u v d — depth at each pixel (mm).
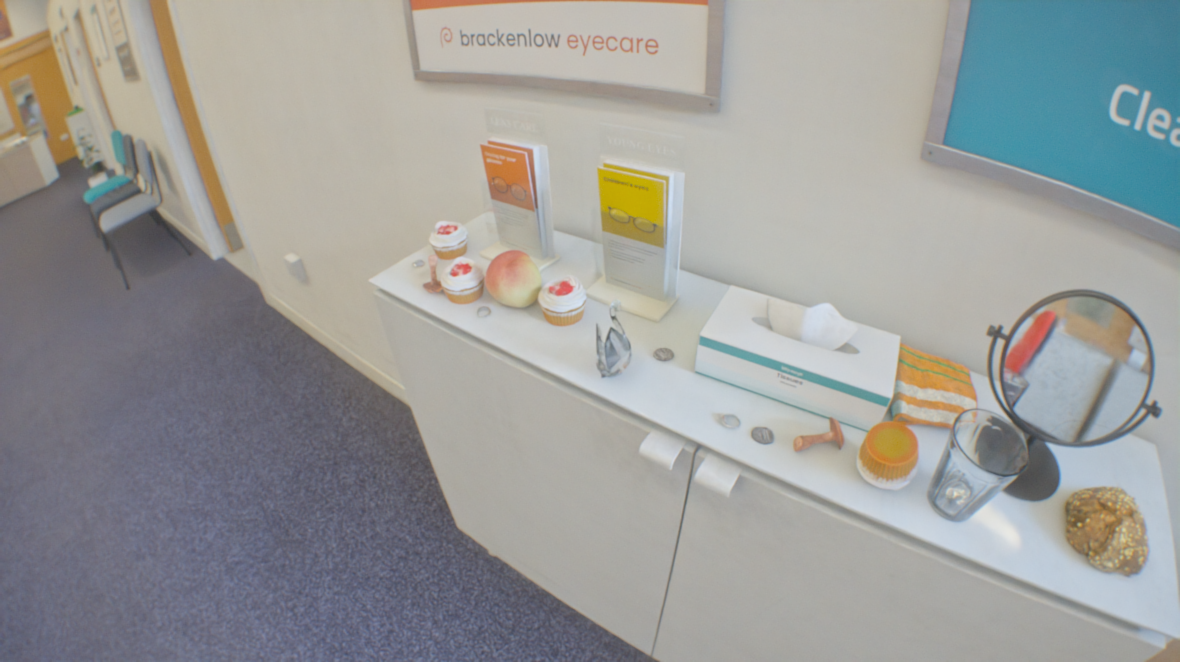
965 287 564
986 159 468
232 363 2144
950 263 564
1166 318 395
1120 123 351
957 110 467
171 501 1522
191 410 1899
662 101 688
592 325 722
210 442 1757
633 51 676
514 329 723
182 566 1321
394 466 1679
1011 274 517
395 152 1152
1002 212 492
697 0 583
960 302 577
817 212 650
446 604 1285
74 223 4067
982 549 398
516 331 719
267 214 1917
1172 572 310
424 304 783
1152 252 383
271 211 1870
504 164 772
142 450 1709
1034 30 370
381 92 1070
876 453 456
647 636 958
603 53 705
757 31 571
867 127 551
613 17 664
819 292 707
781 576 587
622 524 753
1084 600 326
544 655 1167
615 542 800
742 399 594
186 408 1908
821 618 583
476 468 987
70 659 988
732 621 721
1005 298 534
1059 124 398
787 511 522
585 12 684
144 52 2183
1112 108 351
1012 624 392
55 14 4631
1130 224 383
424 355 859
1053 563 366
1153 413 330
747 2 557
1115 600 314
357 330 1878
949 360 583
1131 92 329
